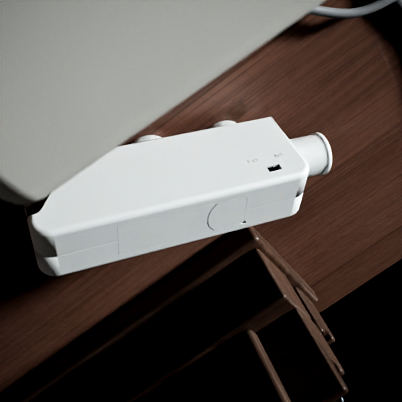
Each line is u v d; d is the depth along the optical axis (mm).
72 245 201
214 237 311
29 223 197
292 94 257
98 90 74
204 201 212
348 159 308
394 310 2945
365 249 389
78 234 198
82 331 325
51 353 329
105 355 318
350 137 295
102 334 320
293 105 262
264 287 289
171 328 305
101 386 309
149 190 212
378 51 259
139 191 211
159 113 81
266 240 333
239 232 307
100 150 82
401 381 3135
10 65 67
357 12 226
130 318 315
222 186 216
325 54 247
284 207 235
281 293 283
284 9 76
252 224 235
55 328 313
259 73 240
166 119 238
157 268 310
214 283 305
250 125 246
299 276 363
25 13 63
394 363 3190
